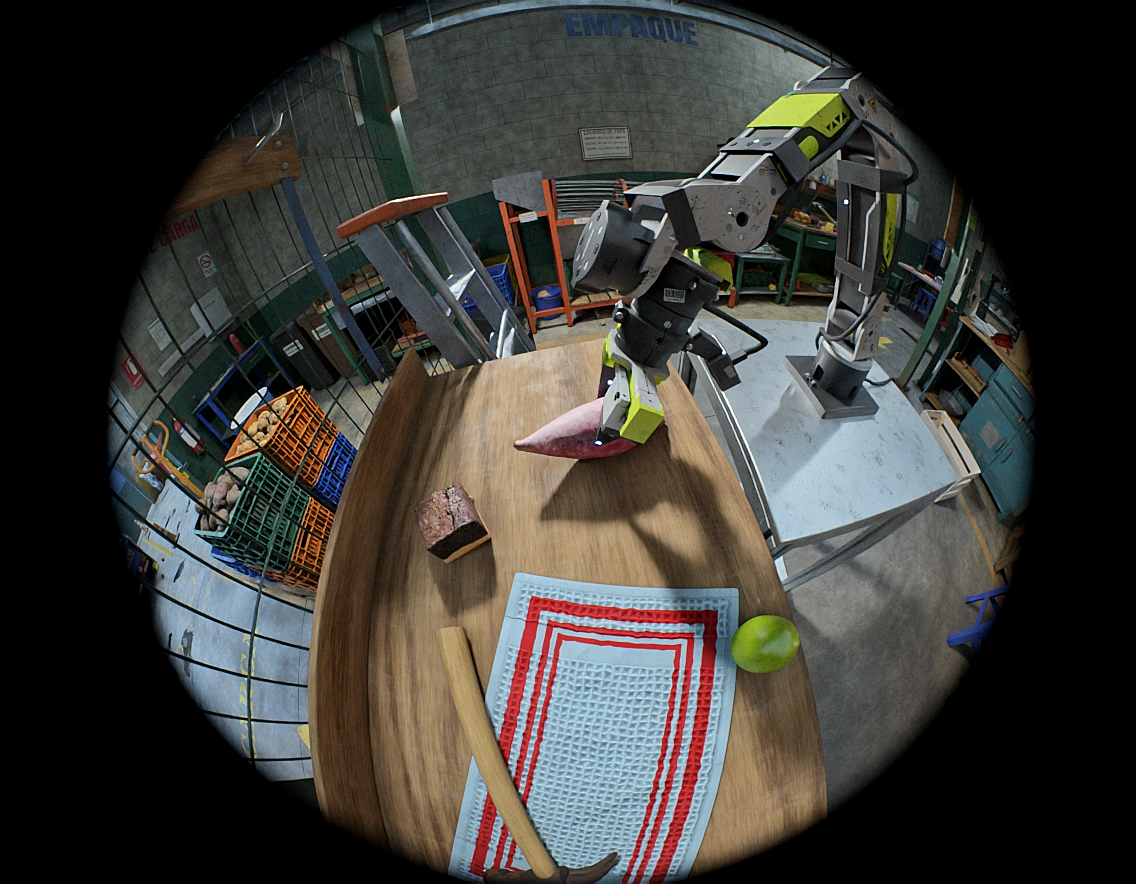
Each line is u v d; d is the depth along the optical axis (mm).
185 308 890
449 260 699
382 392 2129
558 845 71
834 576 790
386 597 268
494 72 998
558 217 1774
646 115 1399
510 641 230
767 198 136
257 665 643
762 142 113
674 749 139
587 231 190
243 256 1408
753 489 312
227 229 1074
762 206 138
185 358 102
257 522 592
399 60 230
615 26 672
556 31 720
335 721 122
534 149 1618
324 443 1036
